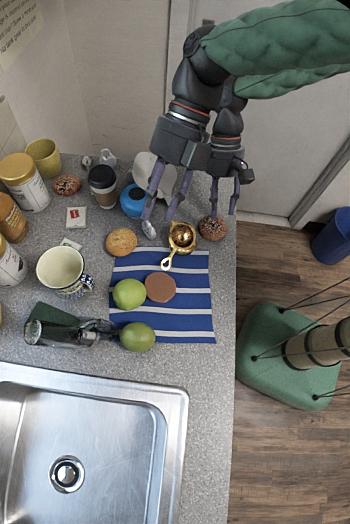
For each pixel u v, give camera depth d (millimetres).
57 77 860
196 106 360
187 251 634
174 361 554
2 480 550
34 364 534
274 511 1146
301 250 1744
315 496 1175
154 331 575
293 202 1695
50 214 681
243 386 1388
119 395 520
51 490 573
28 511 547
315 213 1628
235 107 484
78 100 1080
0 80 580
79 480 587
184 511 444
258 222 1813
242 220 1812
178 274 633
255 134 1281
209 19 851
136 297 545
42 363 536
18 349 544
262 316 1363
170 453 483
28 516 542
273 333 1328
